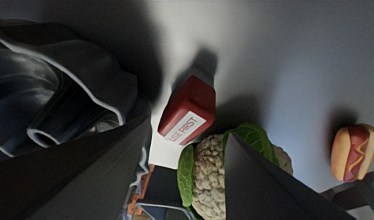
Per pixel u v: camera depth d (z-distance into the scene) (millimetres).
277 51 158
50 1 156
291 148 260
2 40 92
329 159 265
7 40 93
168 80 203
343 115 198
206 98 147
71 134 184
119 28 166
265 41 153
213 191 172
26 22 136
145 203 730
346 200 766
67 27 148
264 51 160
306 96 188
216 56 172
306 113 206
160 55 181
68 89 195
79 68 113
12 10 167
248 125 193
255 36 151
